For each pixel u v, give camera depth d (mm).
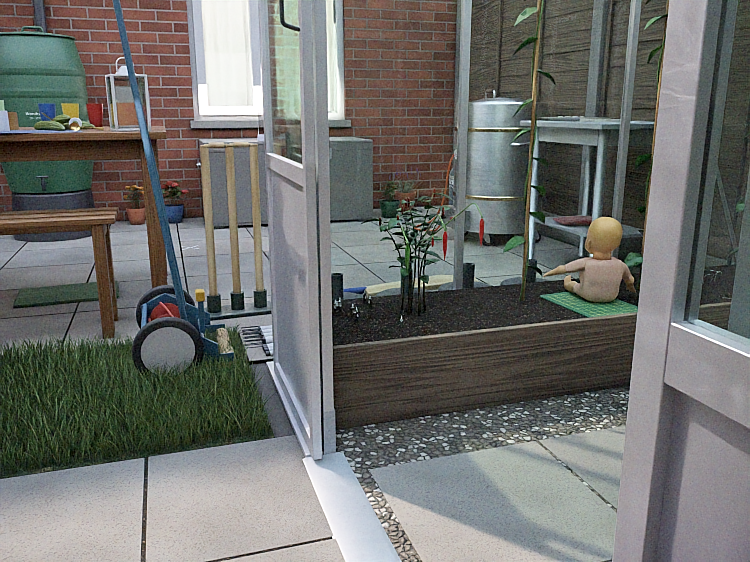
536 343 1870
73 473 1530
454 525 1338
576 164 4036
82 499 1428
